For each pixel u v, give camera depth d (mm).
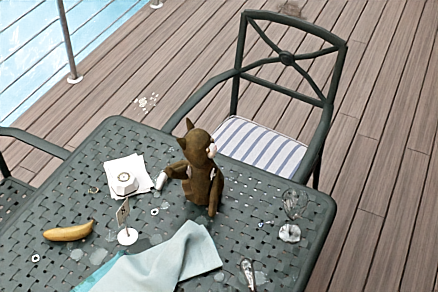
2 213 1948
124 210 1428
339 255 2330
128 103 3108
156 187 1612
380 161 2753
